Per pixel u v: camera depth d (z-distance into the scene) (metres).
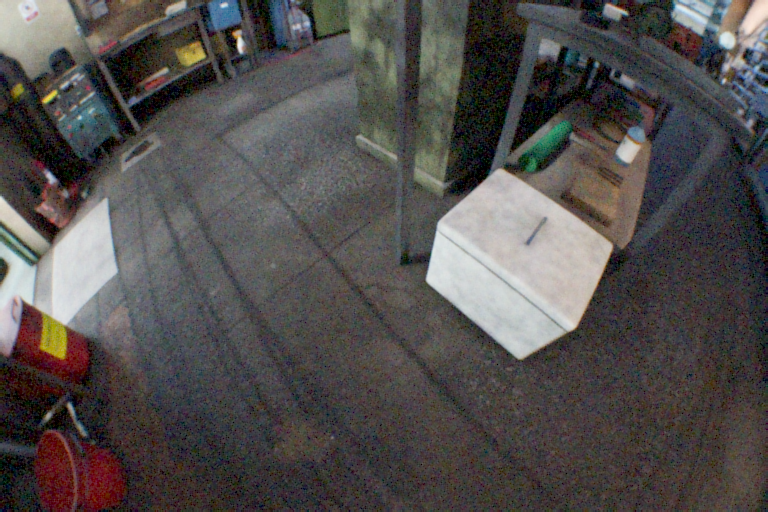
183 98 2.077
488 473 0.573
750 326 0.597
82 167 1.607
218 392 0.722
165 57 1.968
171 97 2.174
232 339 0.819
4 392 0.377
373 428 0.666
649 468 0.465
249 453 0.625
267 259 0.984
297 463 0.615
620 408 0.604
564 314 0.501
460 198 1.102
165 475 0.559
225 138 1.502
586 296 0.517
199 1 1.798
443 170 1.018
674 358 0.644
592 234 0.607
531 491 0.525
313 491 0.572
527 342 0.651
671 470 0.429
